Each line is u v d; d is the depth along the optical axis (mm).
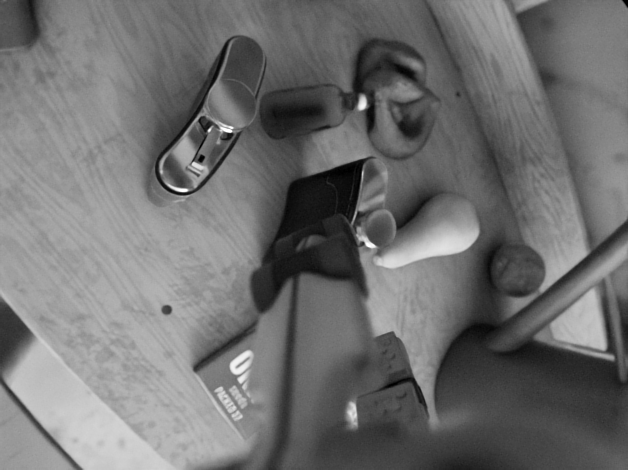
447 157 415
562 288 294
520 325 345
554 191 418
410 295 392
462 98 427
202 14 268
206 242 278
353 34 342
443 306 420
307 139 320
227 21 278
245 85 159
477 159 444
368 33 351
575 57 391
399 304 384
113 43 237
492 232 465
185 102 266
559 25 381
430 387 415
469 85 421
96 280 240
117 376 248
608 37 343
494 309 475
